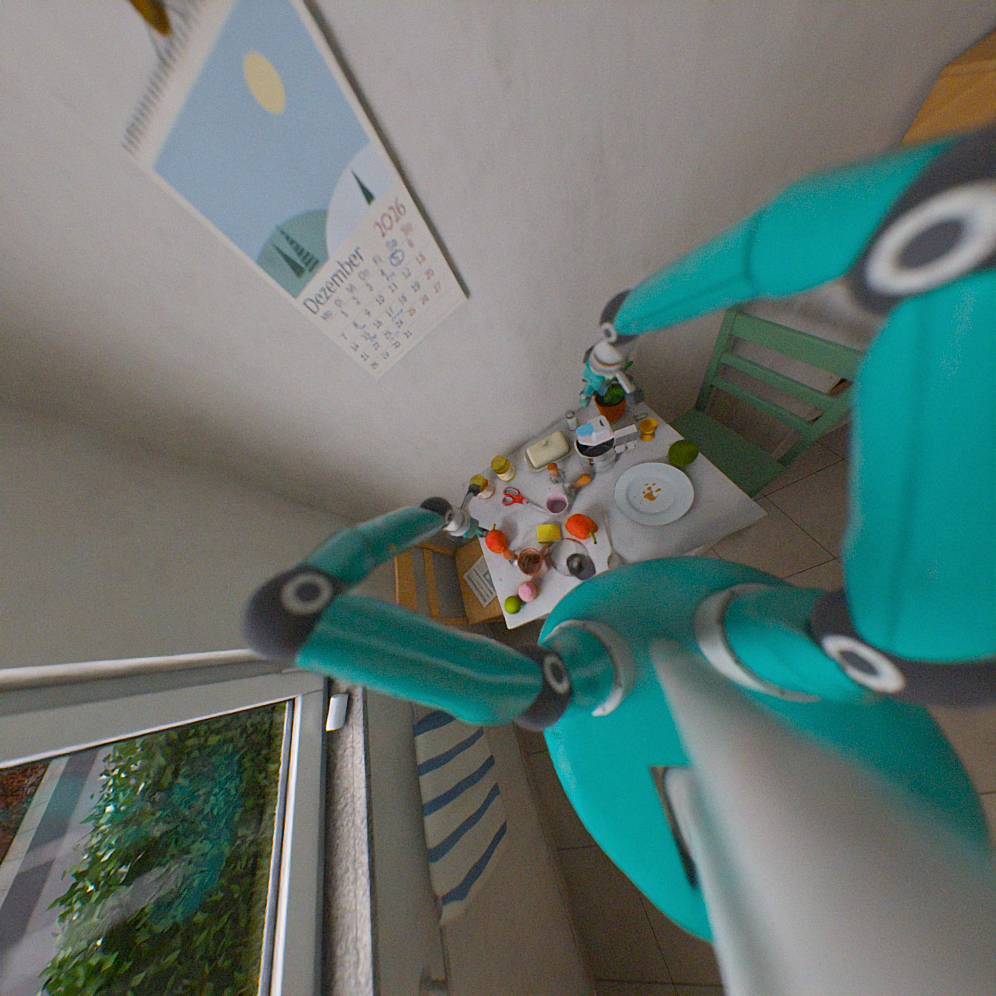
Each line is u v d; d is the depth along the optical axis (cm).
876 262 13.9
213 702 55.0
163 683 51.8
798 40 39.7
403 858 61.3
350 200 39.4
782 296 19.4
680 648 27.3
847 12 38.7
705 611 40.0
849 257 15.0
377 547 33.6
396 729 77.1
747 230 19.2
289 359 55.5
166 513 57.6
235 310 46.4
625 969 84.1
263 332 50.3
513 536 89.4
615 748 41.2
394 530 36.8
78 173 31.1
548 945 80.2
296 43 28.5
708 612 39.1
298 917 49.2
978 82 43.5
